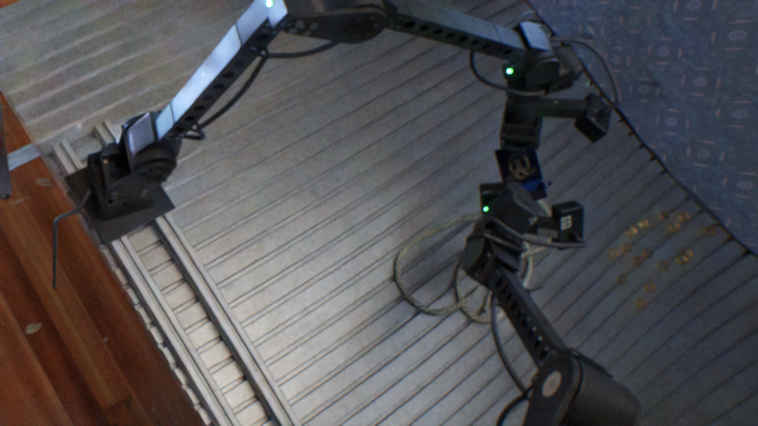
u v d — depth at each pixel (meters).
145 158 0.989
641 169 1.248
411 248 1.168
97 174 1.104
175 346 1.075
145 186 1.054
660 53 1.154
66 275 2.021
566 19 1.322
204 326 1.118
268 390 1.049
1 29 1.332
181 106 0.904
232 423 1.030
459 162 1.235
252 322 1.120
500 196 0.890
